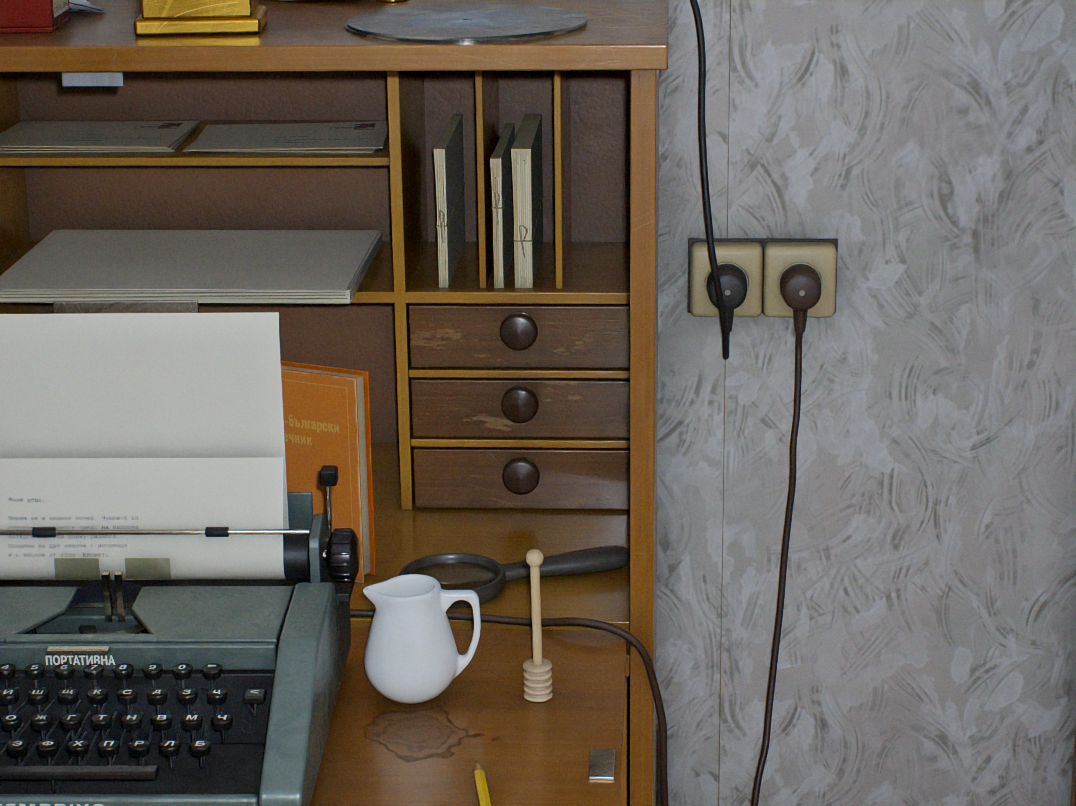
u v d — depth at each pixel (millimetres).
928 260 1988
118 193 2000
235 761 1400
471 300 1823
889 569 2082
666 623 2113
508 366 1839
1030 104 1939
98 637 1413
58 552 1511
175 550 1509
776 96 1950
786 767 2152
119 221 2008
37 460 1514
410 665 1487
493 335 1831
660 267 2005
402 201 1801
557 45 1491
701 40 1877
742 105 1954
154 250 1903
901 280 1995
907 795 2154
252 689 1384
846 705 2128
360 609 1662
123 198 2001
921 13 1920
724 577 2094
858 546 2077
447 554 1748
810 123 1956
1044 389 2018
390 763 1430
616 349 1829
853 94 1946
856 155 1962
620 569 1750
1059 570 2072
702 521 2078
